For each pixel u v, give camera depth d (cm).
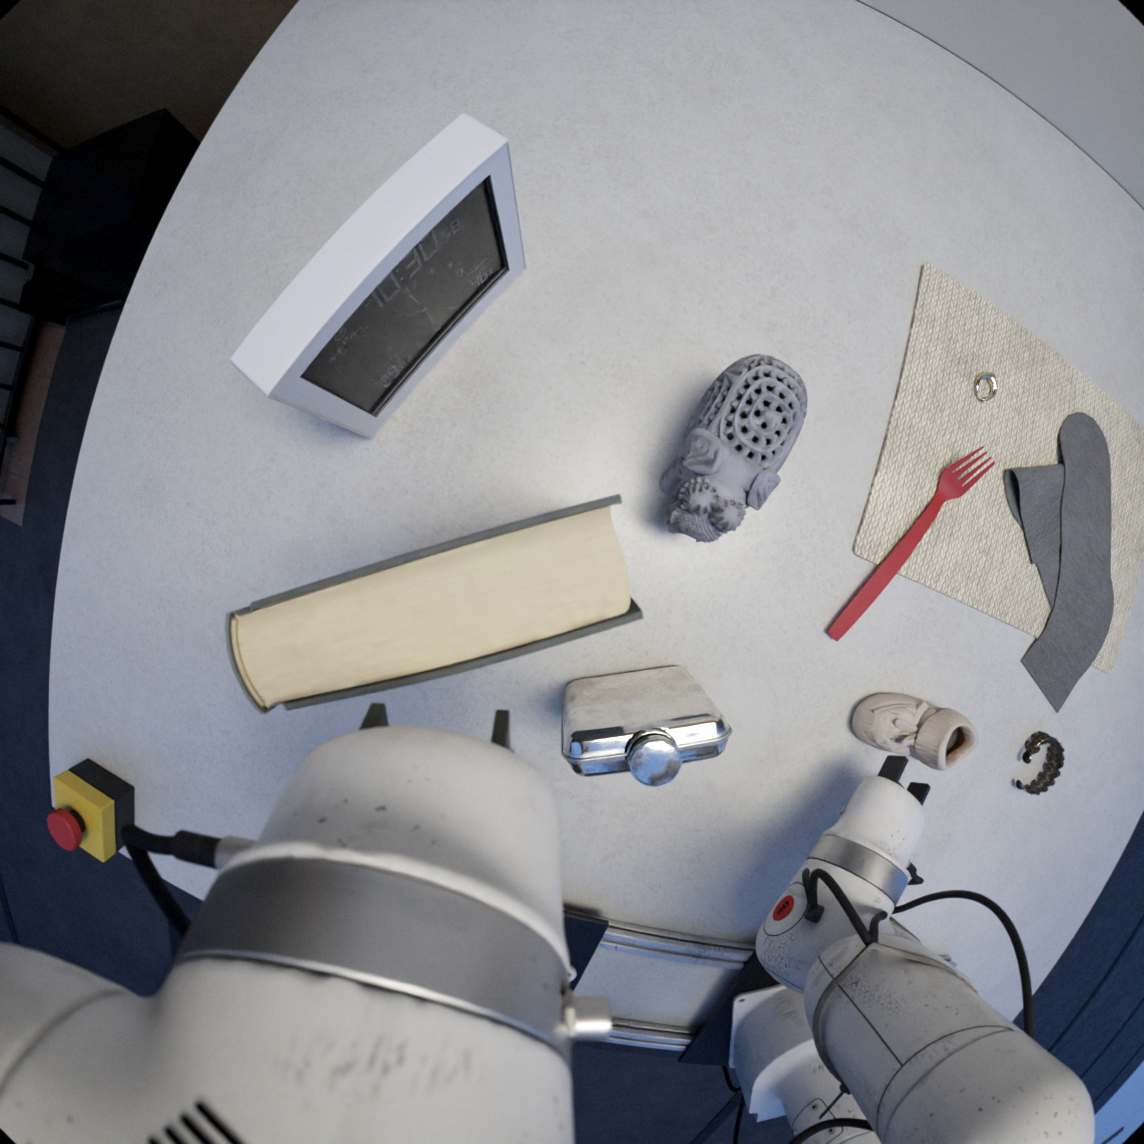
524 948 7.9
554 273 37.4
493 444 38.7
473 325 37.7
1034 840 43.4
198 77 71.3
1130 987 143.9
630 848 42.0
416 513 39.1
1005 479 38.8
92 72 61.2
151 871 11.1
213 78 72.4
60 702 40.2
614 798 41.5
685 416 38.6
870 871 30.2
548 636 17.8
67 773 37.0
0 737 118.6
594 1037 8.2
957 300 37.4
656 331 38.0
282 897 7.0
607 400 38.5
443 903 7.6
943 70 34.8
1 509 111.2
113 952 127.3
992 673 41.2
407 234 22.2
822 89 35.5
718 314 37.9
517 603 17.9
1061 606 39.8
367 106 35.3
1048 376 38.1
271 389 22.7
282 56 34.2
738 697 40.8
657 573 39.8
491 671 40.3
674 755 27.5
